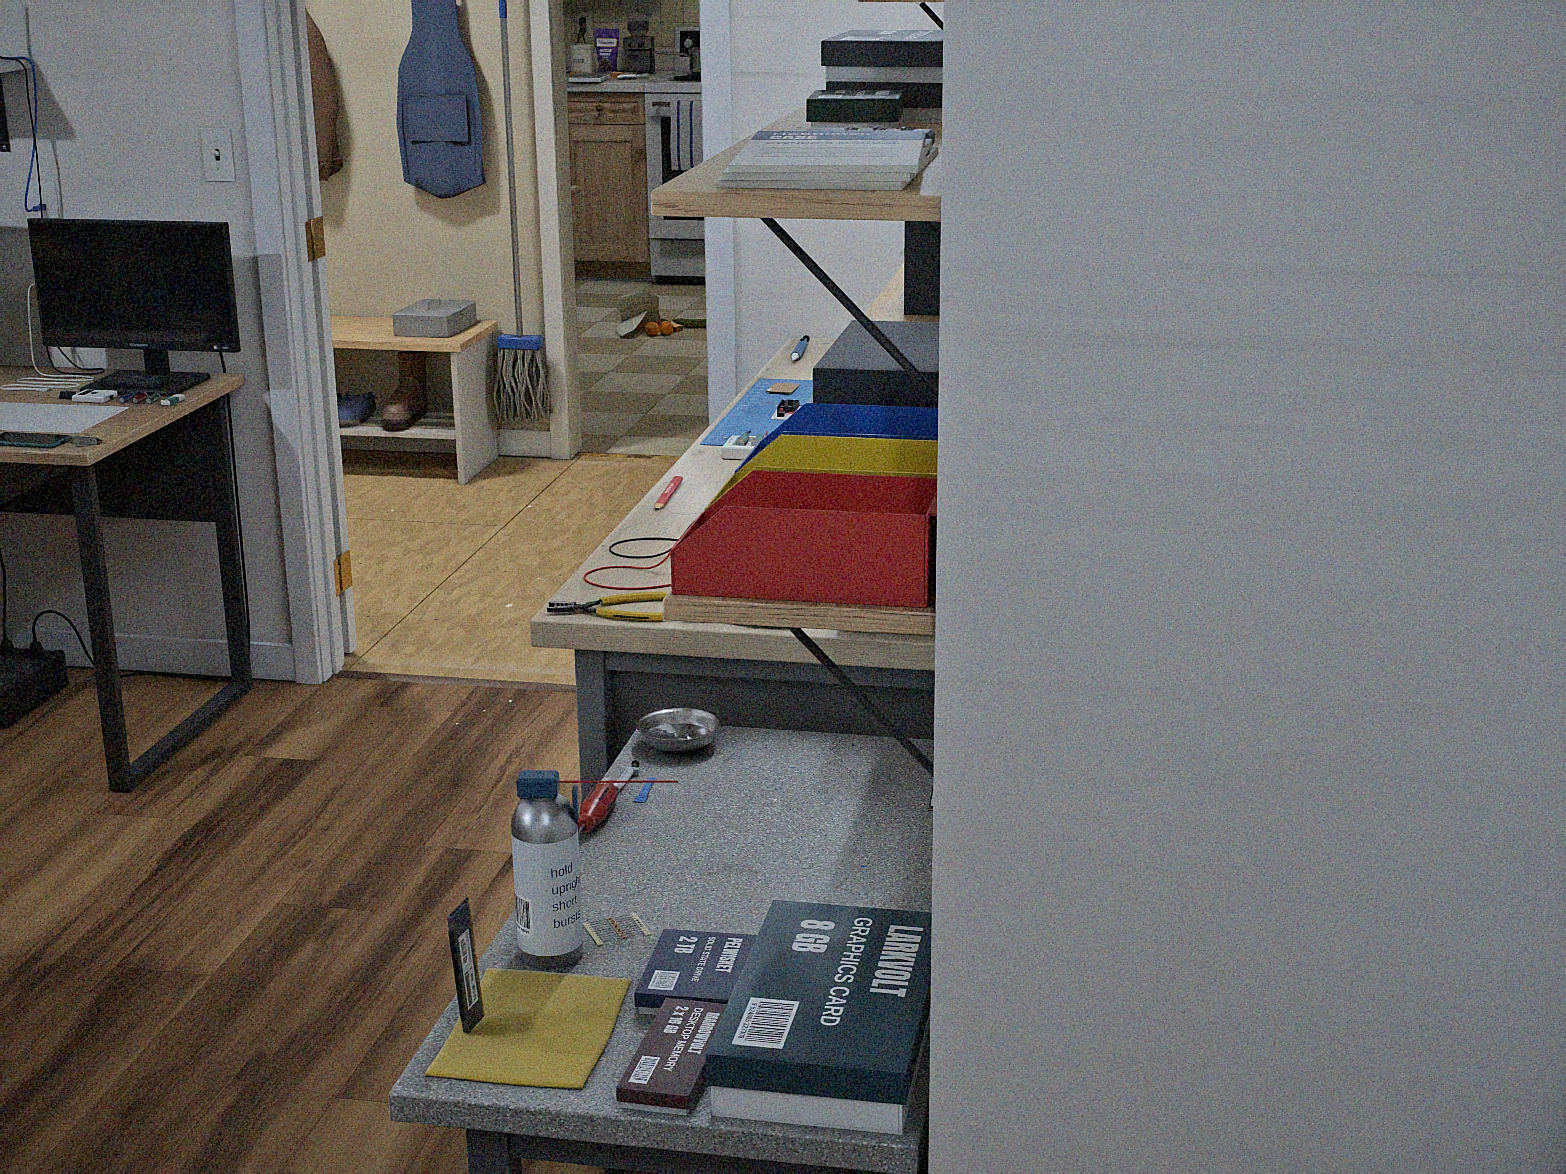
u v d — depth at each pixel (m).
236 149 4.540
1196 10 1.419
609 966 2.115
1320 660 1.546
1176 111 1.442
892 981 1.951
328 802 4.277
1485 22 1.386
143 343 4.534
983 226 1.493
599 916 2.217
